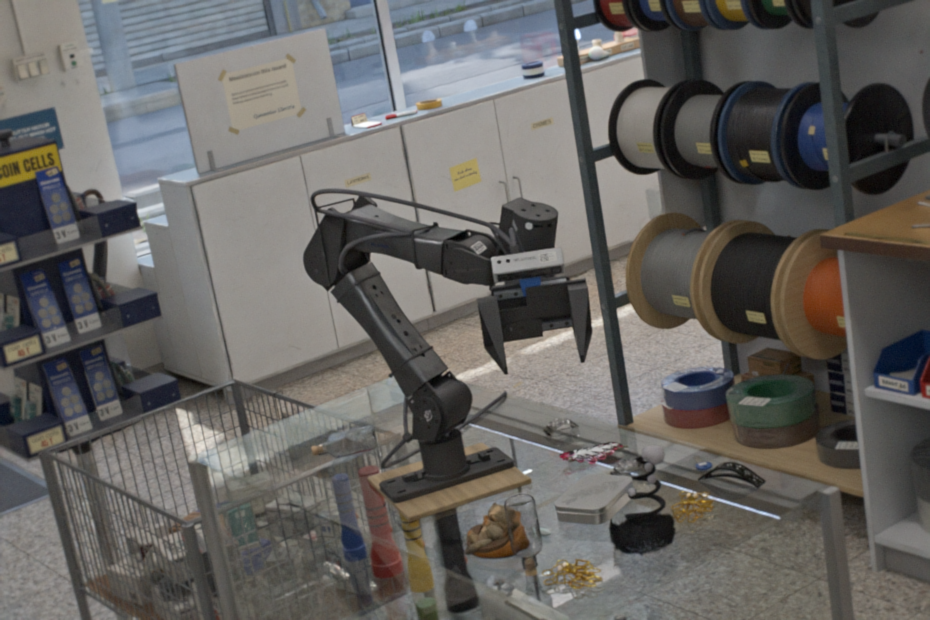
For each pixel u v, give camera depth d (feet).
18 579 15.509
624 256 23.204
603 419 17.022
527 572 6.577
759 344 15.928
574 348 19.501
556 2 14.267
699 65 15.321
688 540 13.874
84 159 19.869
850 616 7.114
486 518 6.848
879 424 12.524
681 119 14.068
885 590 12.446
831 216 14.665
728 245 14.266
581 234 22.437
